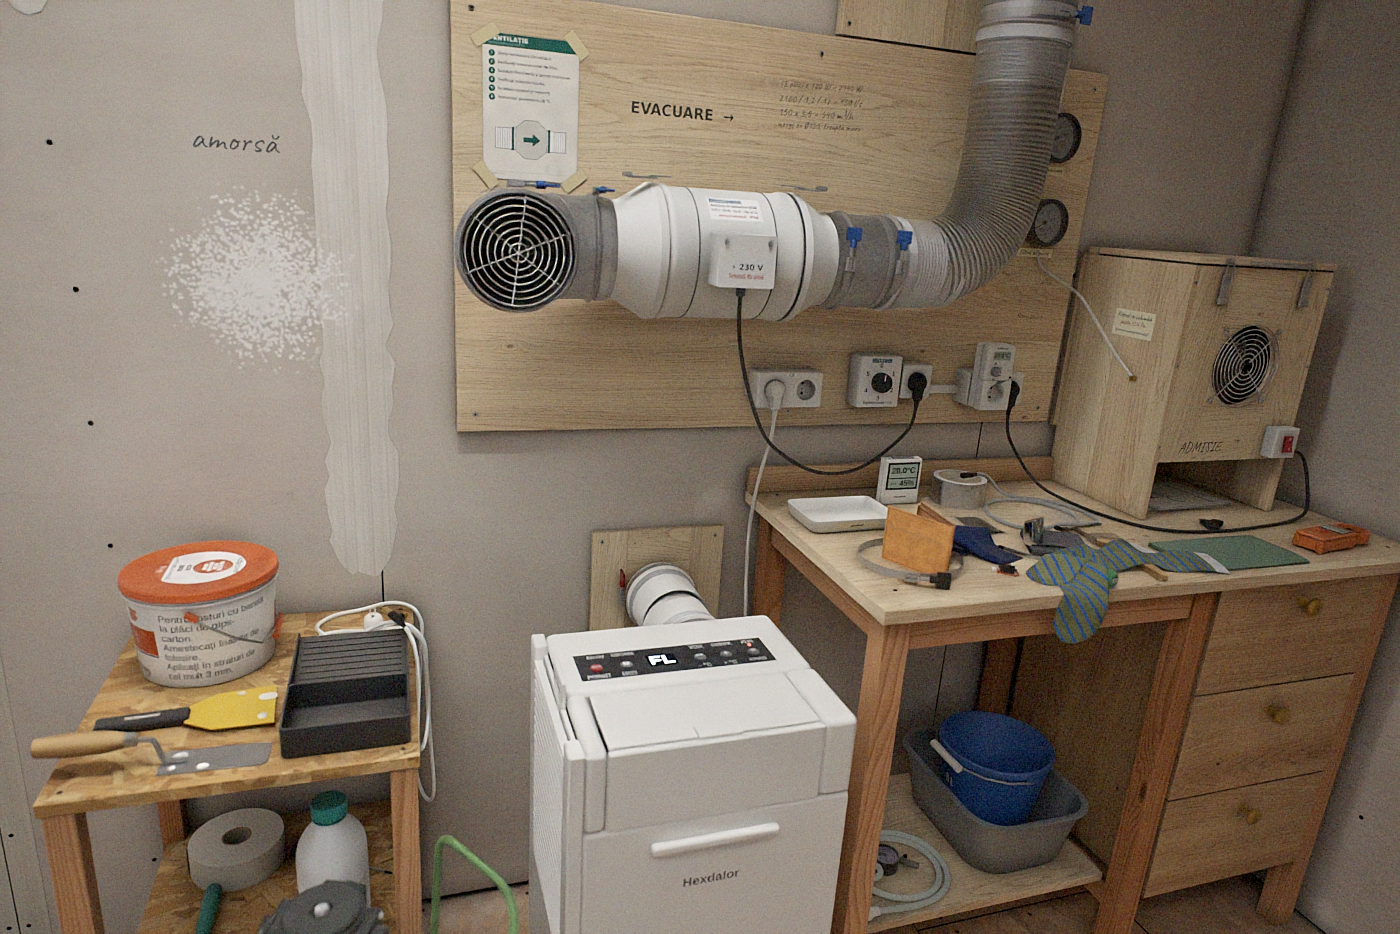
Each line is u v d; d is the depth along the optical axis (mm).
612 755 1097
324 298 1389
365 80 1319
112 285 1294
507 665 1678
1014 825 1740
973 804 1733
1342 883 1805
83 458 1348
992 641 2007
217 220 1312
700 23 1429
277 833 1497
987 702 2032
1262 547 1570
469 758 1711
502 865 1807
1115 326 1740
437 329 1457
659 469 1658
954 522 1615
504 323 1471
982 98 1474
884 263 1436
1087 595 1338
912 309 1708
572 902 1142
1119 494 1746
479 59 1343
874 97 1559
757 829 1192
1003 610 1301
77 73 1209
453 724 1678
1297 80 1838
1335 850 1817
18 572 1366
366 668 1308
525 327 1484
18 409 1303
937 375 1771
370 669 1306
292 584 1505
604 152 1441
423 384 1476
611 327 1530
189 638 1248
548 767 1251
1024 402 1859
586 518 1641
